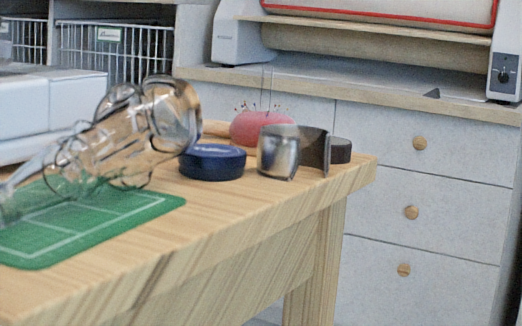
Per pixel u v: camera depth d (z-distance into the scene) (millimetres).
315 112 1783
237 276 582
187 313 522
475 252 1640
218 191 568
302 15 1984
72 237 430
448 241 1669
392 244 1743
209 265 474
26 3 2653
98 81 643
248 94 1867
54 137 606
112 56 2435
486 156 1591
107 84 2439
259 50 2045
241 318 601
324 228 714
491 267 1626
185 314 520
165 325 498
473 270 1649
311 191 604
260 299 628
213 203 534
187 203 529
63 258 396
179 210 511
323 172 655
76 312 360
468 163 1615
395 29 1689
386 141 1705
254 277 610
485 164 1595
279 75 1869
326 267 724
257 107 1860
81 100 628
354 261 1798
